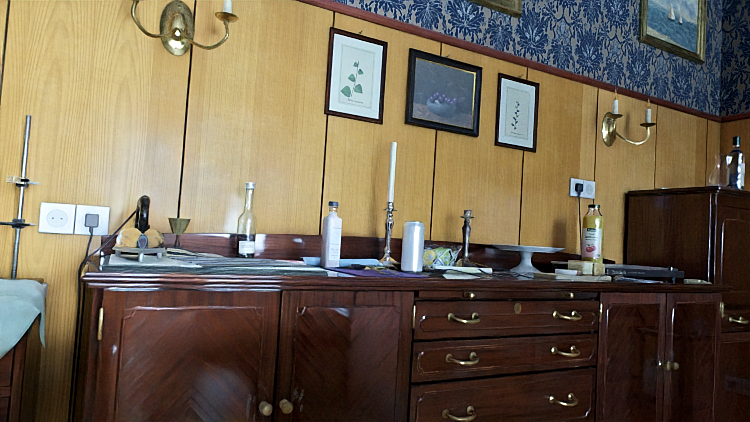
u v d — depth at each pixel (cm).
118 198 151.0
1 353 102.8
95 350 102.0
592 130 250.2
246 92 169.4
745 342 231.7
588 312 167.5
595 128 251.2
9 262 138.2
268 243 167.6
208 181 163.3
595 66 254.5
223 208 165.4
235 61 167.8
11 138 138.8
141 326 104.1
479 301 146.1
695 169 291.2
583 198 246.5
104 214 148.3
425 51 203.8
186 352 108.2
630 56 267.6
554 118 237.8
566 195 240.9
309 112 180.0
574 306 164.6
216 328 111.2
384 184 194.0
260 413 115.6
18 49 139.8
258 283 113.5
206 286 109.2
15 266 133.3
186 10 159.9
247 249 156.3
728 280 225.7
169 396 106.5
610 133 253.1
